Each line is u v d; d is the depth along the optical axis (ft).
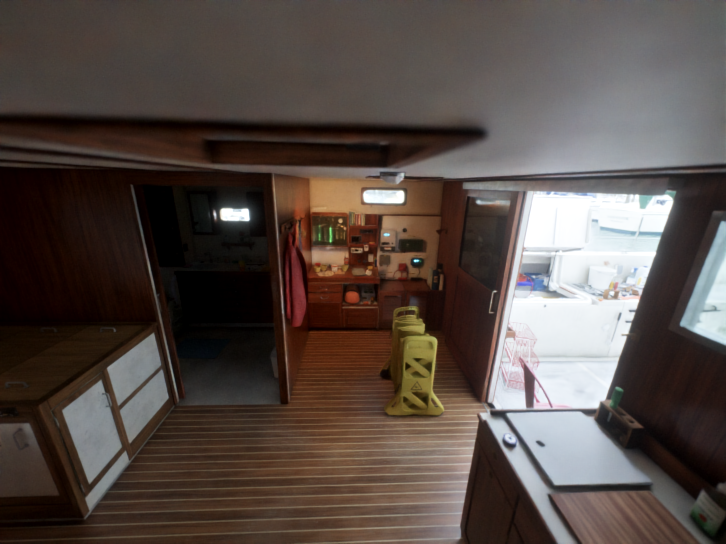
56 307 7.303
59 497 5.329
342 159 3.042
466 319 9.917
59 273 7.039
